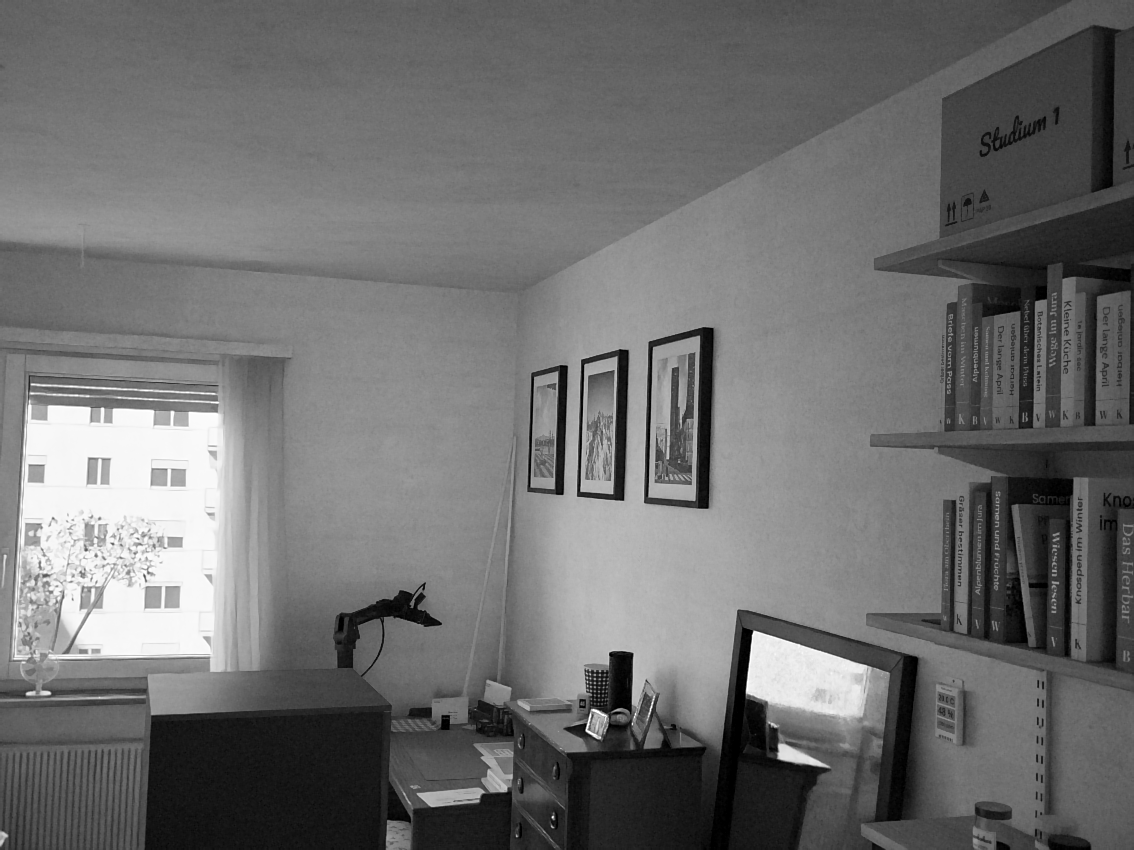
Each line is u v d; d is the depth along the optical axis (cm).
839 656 254.0
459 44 229.6
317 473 517.5
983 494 175.7
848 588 259.0
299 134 296.2
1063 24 201.1
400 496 528.7
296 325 516.7
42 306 484.6
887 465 246.5
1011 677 206.1
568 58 235.3
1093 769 186.4
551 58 235.6
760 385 304.7
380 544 525.2
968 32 214.7
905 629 191.3
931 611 229.4
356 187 350.6
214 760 248.8
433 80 251.4
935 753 226.0
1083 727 188.9
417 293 534.2
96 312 491.0
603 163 313.9
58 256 487.1
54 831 467.7
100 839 472.9
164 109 278.9
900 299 244.7
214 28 225.5
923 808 228.9
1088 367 158.7
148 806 243.7
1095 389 158.9
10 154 325.8
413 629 528.5
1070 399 160.6
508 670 534.4
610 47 228.4
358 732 260.3
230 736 250.2
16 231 438.2
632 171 321.2
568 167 319.3
